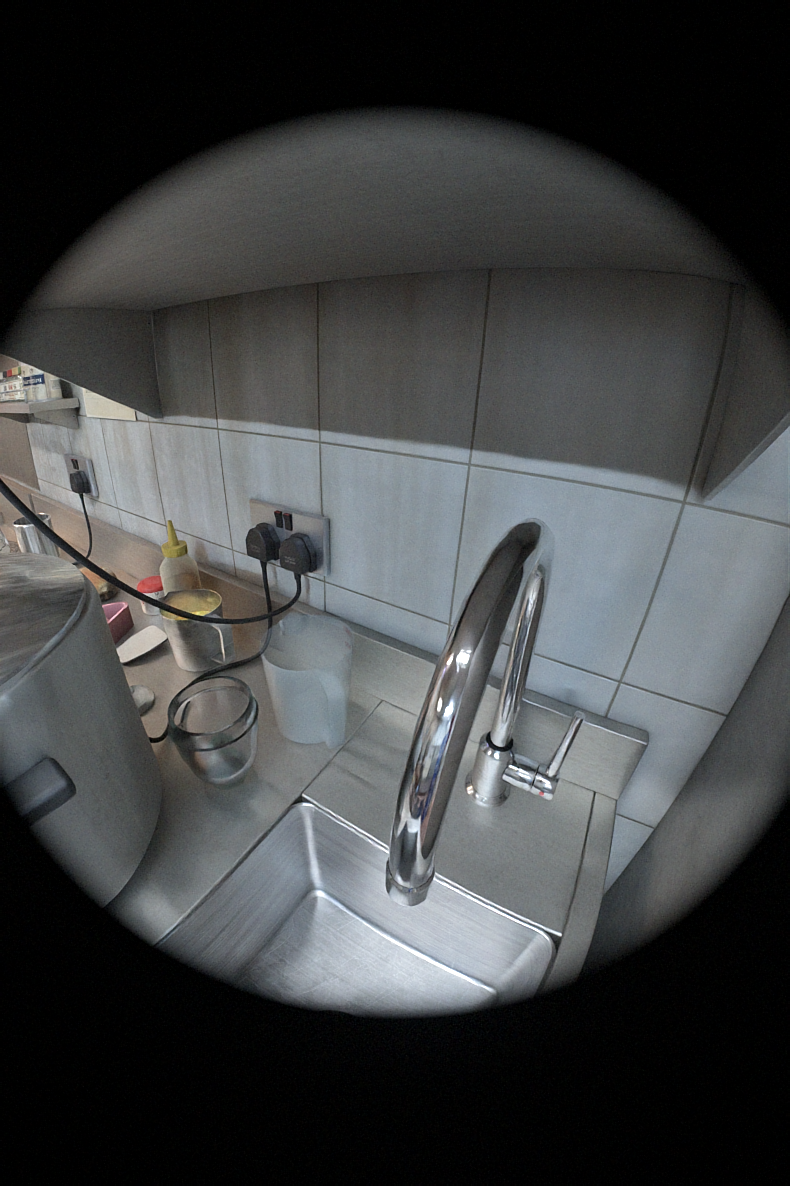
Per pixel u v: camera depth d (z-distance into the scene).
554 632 0.427
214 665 0.614
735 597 0.325
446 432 0.409
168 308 0.548
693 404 0.294
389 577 0.515
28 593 0.267
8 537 1.028
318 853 0.464
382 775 0.461
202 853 0.359
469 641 0.163
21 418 0.955
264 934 0.427
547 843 0.389
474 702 0.158
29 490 1.126
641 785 0.435
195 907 0.310
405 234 0.259
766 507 0.290
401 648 0.526
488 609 0.168
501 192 0.183
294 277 0.393
